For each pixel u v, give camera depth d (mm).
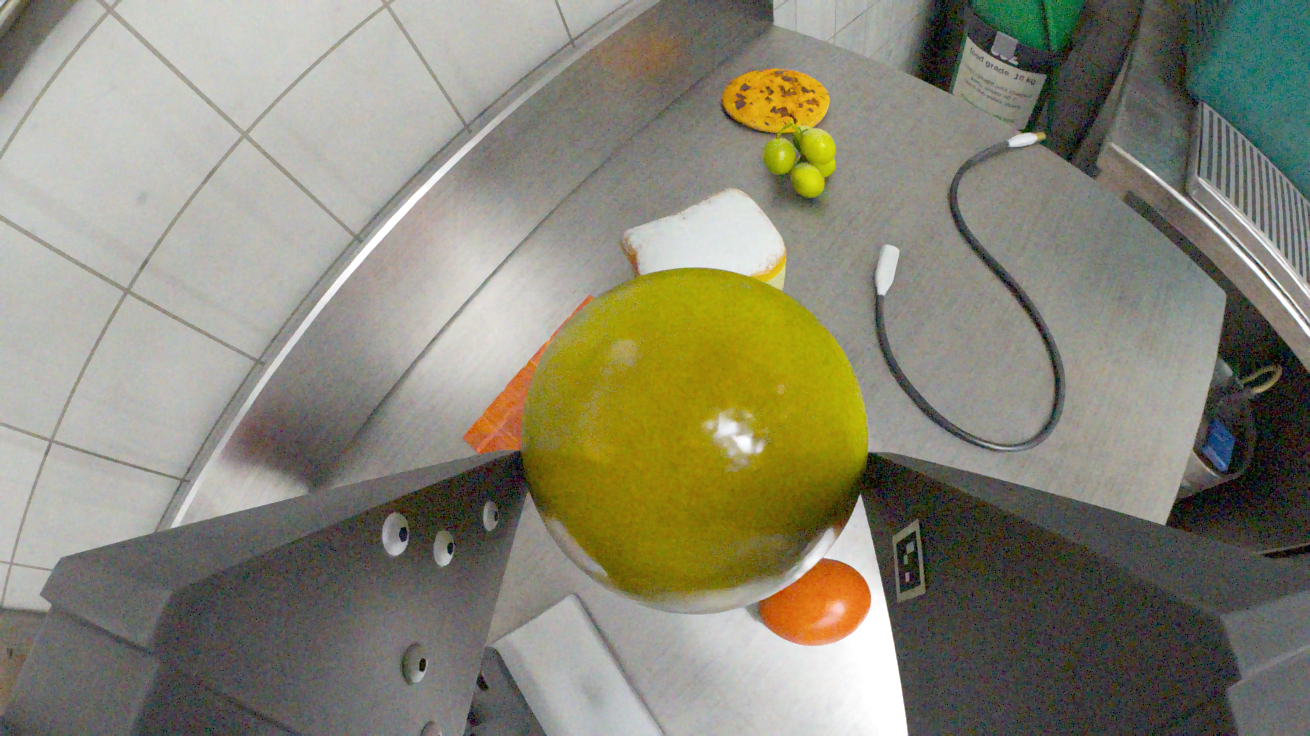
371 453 354
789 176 328
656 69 331
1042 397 250
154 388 223
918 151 309
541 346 326
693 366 83
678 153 356
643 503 86
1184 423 215
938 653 67
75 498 205
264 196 214
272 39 159
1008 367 260
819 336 92
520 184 325
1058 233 267
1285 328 201
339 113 214
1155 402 225
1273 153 177
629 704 261
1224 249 228
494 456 107
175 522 266
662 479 84
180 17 117
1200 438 525
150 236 175
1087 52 478
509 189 321
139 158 147
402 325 331
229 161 186
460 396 346
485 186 305
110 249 161
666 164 355
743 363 83
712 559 90
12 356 138
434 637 76
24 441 162
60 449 185
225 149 180
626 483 87
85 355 176
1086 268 257
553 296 347
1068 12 347
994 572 54
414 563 71
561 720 268
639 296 93
